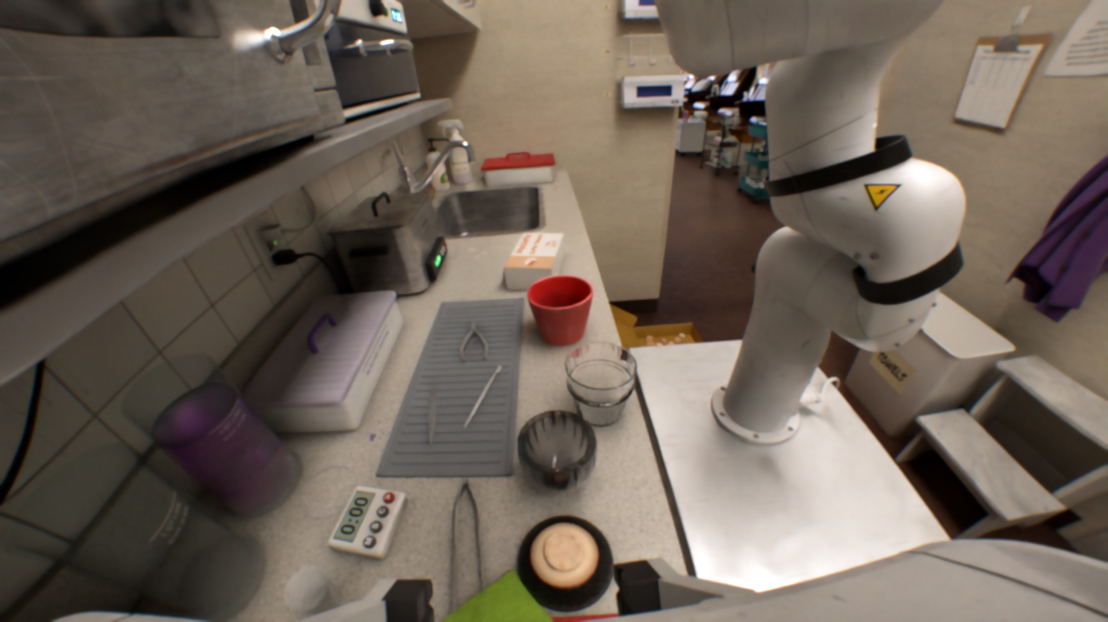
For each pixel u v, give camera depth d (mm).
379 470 445
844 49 216
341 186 879
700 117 5029
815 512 402
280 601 316
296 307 666
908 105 1385
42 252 119
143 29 101
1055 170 878
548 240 867
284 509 405
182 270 445
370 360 564
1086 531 836
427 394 555
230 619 297
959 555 56
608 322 681
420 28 1059
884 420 1321
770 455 476
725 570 363
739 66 221
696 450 495
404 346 661
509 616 304
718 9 187
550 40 1359
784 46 197
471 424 502
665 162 1646
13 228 71
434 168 1169
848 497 410
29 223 74
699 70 226
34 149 74
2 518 227
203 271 480
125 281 115
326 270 774
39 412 261
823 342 407
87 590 261
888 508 389
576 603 304
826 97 241
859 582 57
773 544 379
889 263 251
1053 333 924
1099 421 736
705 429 523
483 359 612
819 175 276
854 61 217
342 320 610
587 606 310
